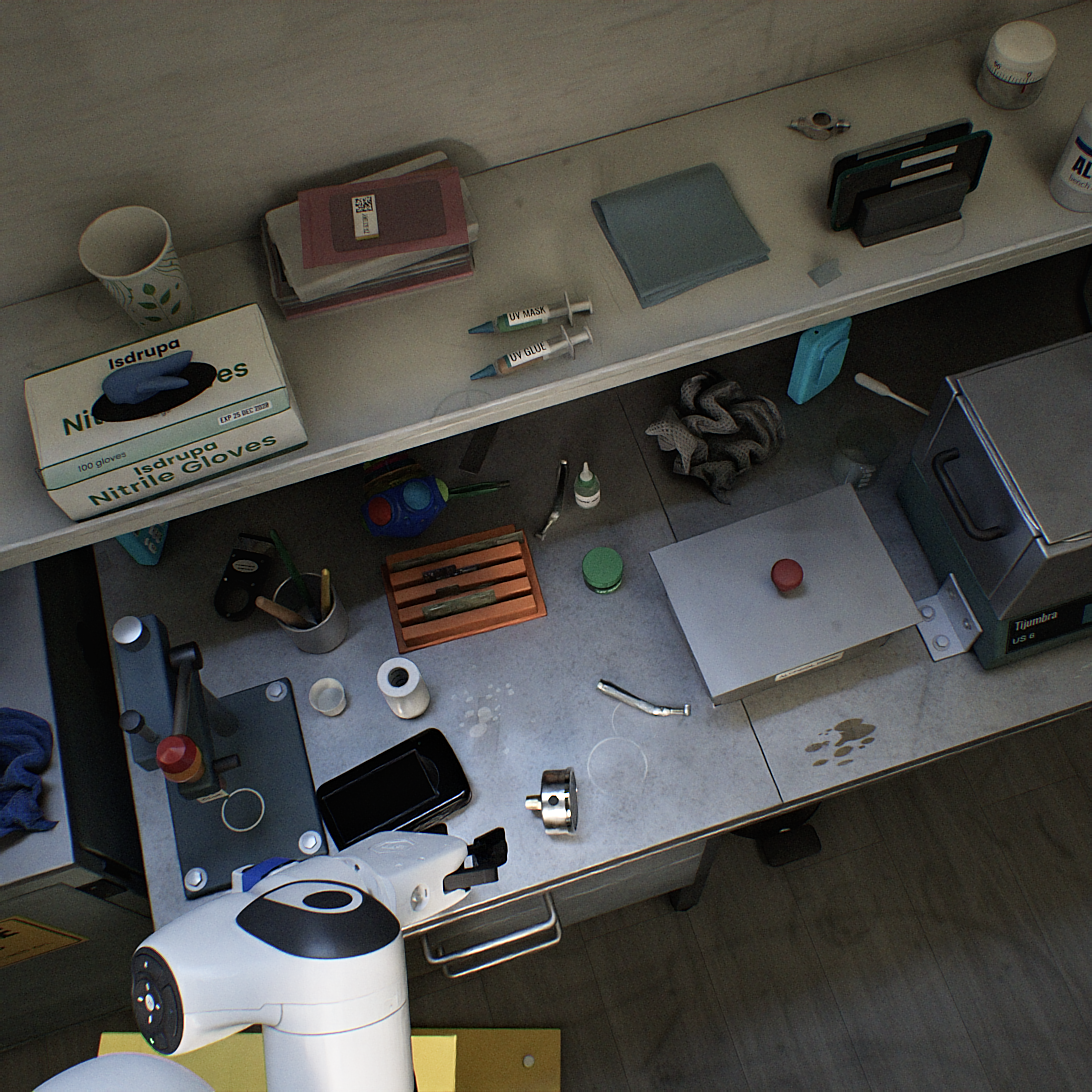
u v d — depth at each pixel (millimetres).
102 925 1426
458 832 1232
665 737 1263
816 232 1128
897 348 1455
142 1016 774
